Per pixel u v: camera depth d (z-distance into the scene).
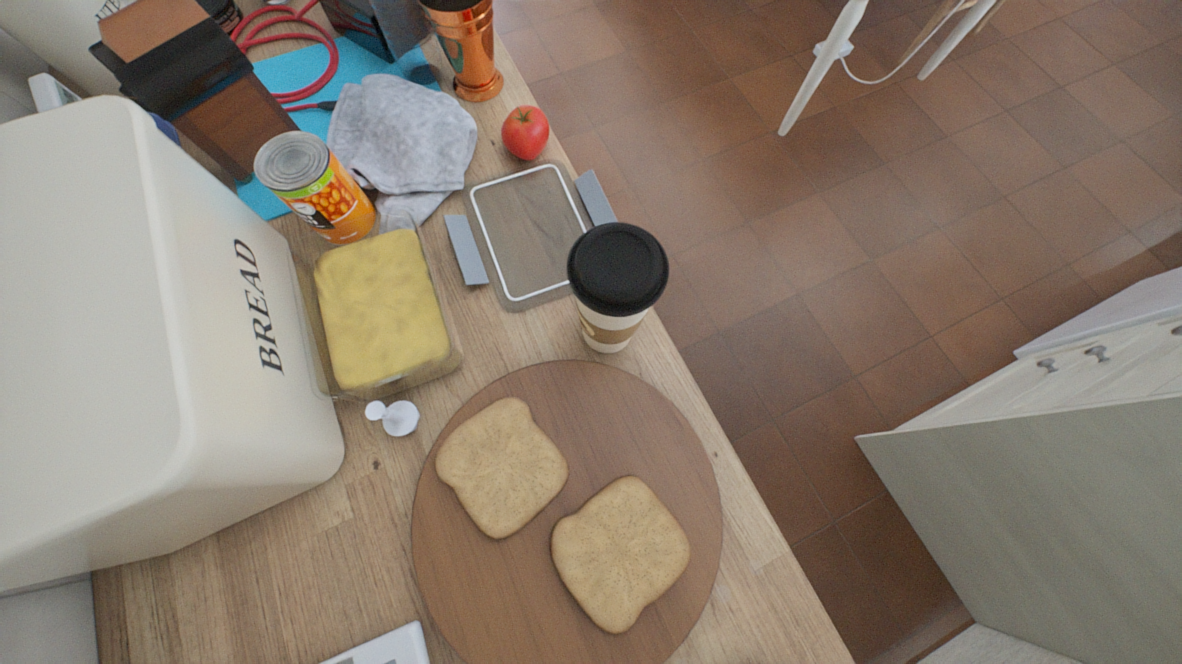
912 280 1.529
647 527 0.384
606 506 0.389
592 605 0.363
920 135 1.754
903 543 1.240
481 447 0.405
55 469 0.244
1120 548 0.763
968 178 1.684
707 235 1.577
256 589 0.393
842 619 1.174
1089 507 0.782
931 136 1.753
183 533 0.356
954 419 1.017
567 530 0.382
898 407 1.374
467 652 0.361
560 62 1.857
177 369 0.265
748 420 1.352
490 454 0.403
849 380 1.402
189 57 0.413
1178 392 0.620
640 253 0.329
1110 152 1.740
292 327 0.431
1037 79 1.871
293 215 0.528
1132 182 1.691
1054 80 1.872
